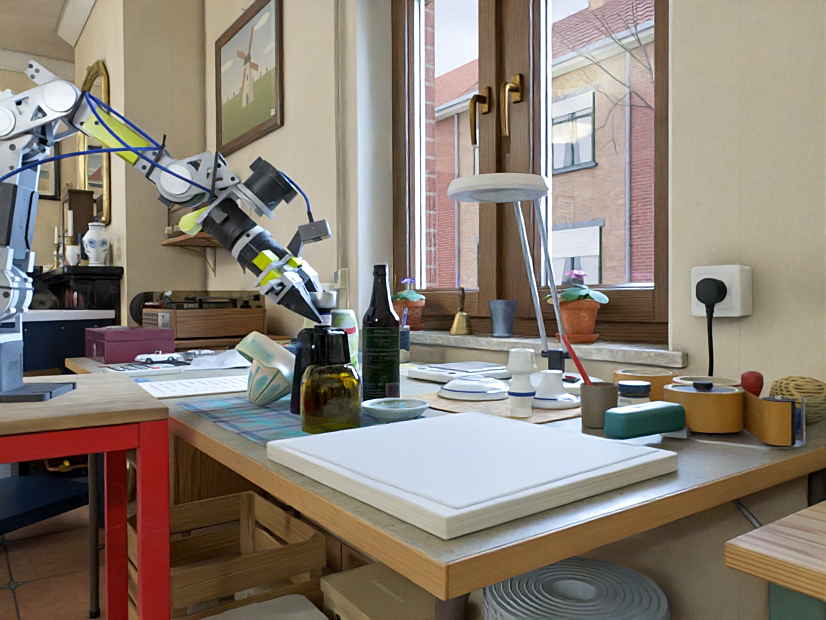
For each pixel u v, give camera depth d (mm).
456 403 1019
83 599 1979
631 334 1362
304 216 2340
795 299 971
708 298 1015
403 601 1473
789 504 982
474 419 809
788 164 976
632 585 879
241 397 1113
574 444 669
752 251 1022
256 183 914
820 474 863
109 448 771
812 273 951
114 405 813
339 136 2077
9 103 857
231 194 924
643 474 597
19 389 891
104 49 3417
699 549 1102
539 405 965
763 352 1010
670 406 754
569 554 483
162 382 1294
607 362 1253
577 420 894
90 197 3521
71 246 3125
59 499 2446
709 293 1014
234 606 1536
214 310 2261
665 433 777
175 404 1049
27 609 1918
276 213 2545
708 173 1080
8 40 4413
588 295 1392
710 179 1077
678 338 1129
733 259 1047
